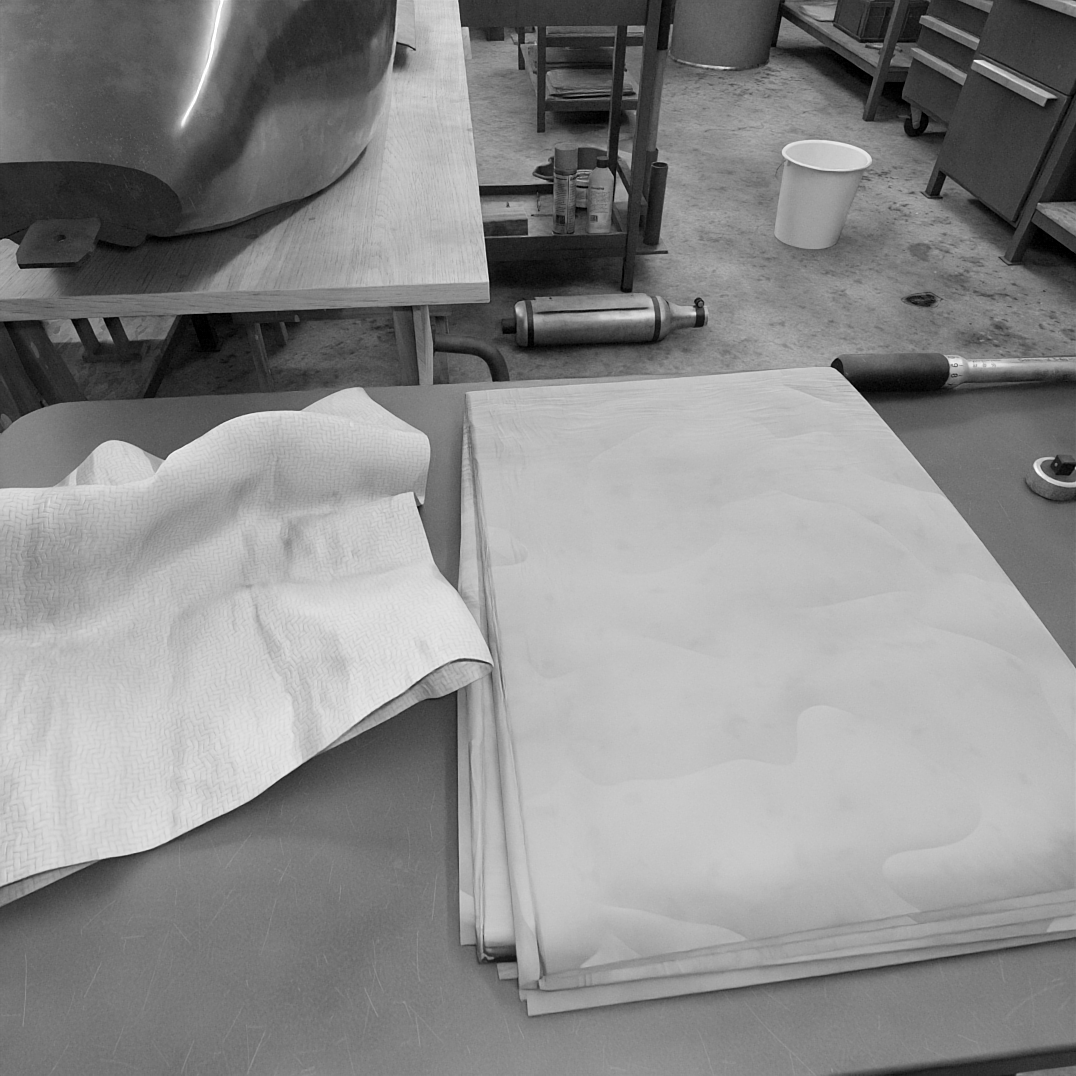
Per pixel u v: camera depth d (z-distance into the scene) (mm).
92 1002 295
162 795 353
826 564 436
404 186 818
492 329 2109
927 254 2489
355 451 467
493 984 301
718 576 429
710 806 335
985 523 496
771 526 458
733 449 510
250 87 586
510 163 3042
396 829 346
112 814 340
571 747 353
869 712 368
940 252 2502
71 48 525
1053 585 458
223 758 359
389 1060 283
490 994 299
